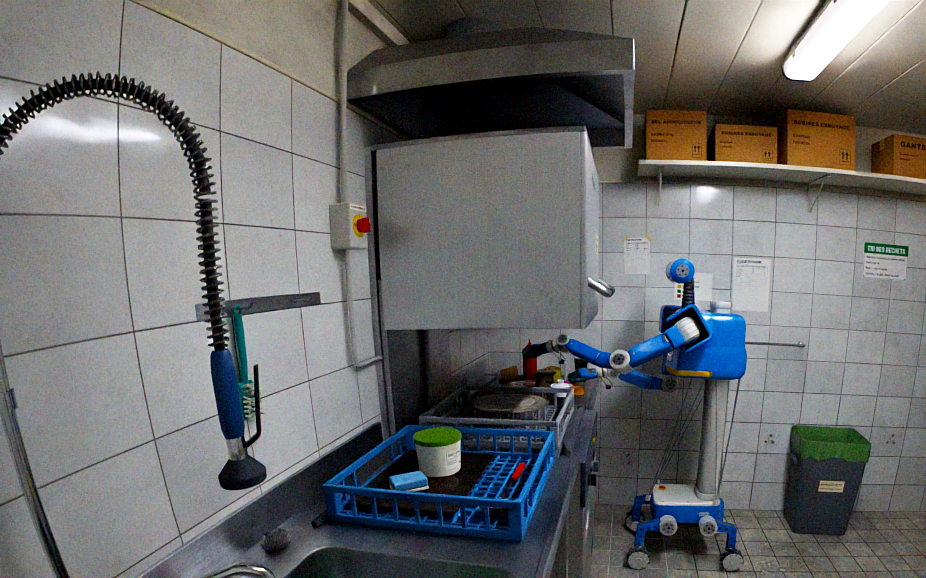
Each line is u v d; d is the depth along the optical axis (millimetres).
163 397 756
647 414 2913
